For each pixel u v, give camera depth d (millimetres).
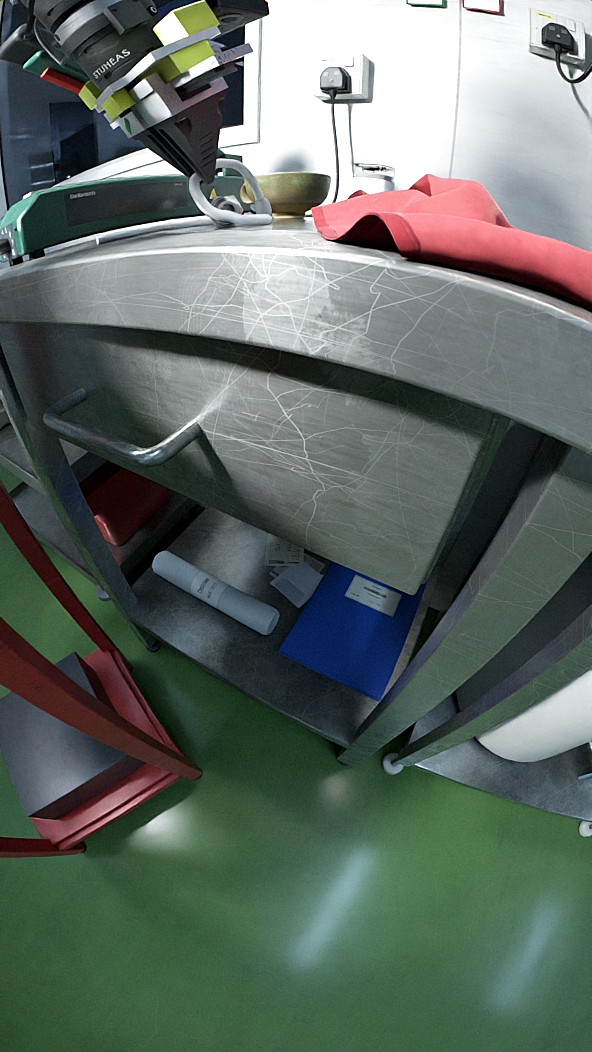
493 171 346
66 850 466
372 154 411
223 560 836
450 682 277
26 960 286
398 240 84
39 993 224
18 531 454
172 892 505
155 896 492
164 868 541
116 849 554
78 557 890
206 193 406
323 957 413
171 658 890
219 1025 271
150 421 244
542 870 488
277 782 696
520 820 590
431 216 81
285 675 658
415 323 100
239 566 826
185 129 131
